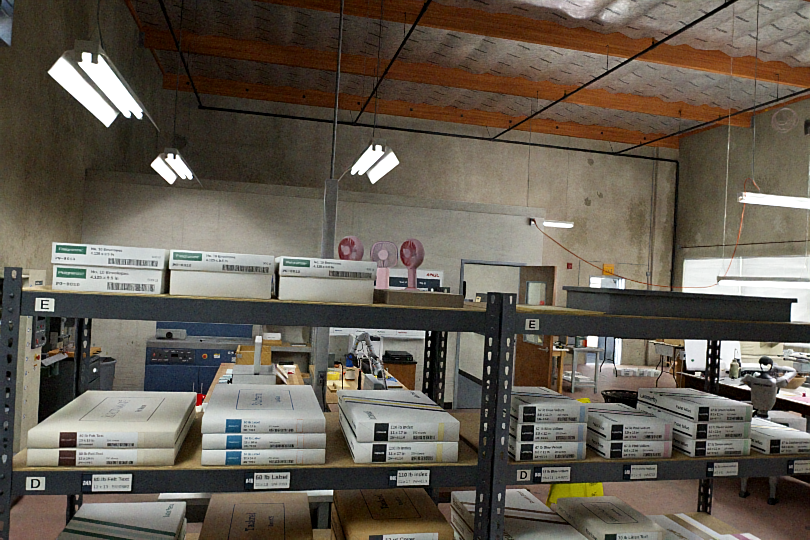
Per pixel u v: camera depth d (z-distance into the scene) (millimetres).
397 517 1688
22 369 4368
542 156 14247
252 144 12737
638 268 14846
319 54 10581
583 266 14503
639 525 1796
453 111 13663
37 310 1377
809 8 7983
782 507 5232
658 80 11169
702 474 1785
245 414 1538
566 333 1681
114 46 8456
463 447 1777
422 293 1651
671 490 5559
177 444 1513
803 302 11275
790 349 10893
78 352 1948
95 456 1421
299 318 1514
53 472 1387
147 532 1663
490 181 13953
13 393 1364
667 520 2041
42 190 6099
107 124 4130
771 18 8323
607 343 15276
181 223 7772
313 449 1540
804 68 9996
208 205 7847
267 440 1512
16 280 1365
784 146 11858
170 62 11582
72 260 1444
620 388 11225
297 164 12953
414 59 10778
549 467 1668
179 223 7767
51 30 6054
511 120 13977
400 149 13466
